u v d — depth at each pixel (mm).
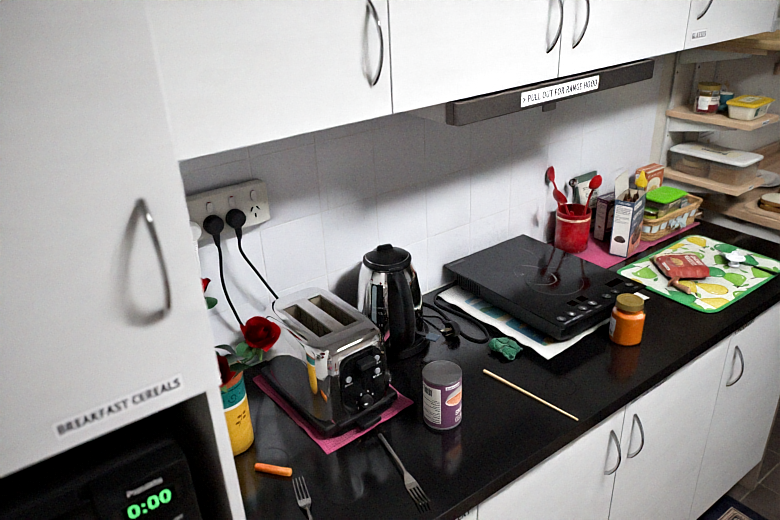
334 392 1177
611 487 1465
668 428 1549
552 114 1776
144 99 568
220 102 877
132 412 666
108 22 530
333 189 1419
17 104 511
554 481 1286
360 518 1047
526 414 1258
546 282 1592
